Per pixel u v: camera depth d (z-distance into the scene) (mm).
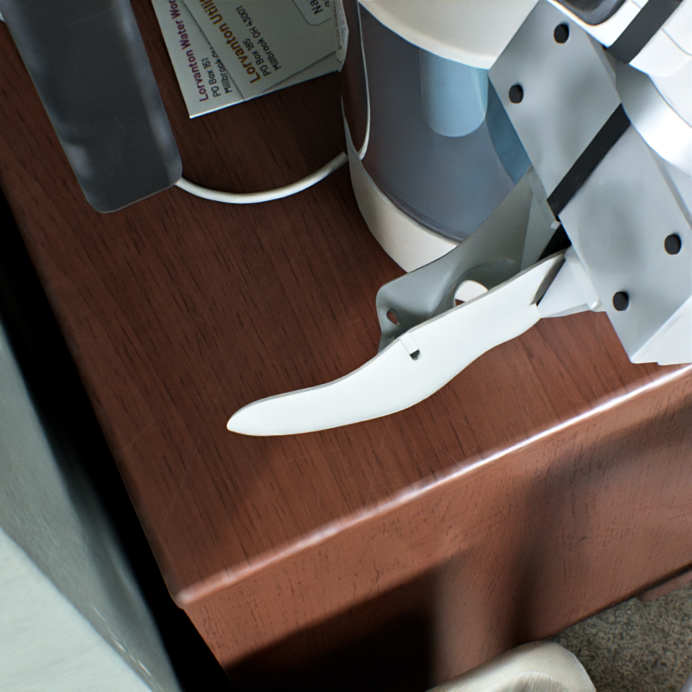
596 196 576
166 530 973
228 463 983
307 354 1002
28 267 1570
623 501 1285
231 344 1006
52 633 796
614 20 522
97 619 860
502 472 1072
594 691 1152
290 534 969
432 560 1191
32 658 817
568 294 616
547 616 1557
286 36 1066
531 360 994
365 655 1368
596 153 572
